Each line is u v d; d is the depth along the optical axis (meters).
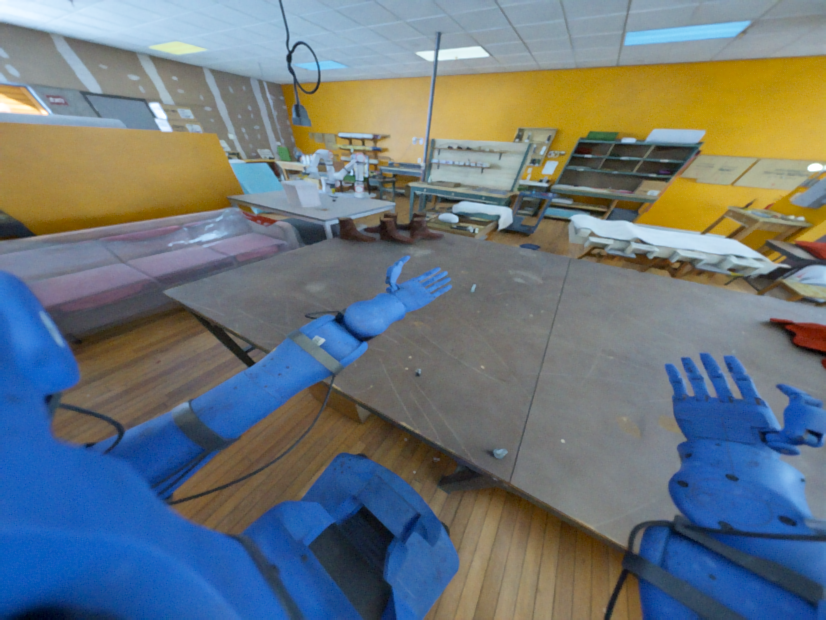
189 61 5.230
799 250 2.369
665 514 0.463
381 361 0.749
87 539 0.051
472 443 0.556
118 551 0.058
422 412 0.614
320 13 2.881
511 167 3.863
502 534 0.980
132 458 0.222
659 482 0.508
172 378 1.515
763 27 2.614
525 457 0.536
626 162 4.688
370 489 0.873
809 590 0.152
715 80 3.646
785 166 3.854
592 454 0.549
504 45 3.462
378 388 0.667
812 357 0.868
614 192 4.686
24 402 0.063
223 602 0.070
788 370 0.807
